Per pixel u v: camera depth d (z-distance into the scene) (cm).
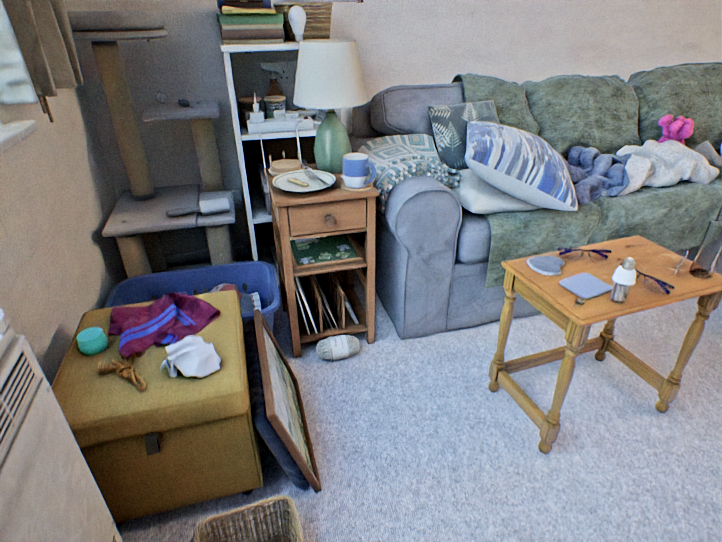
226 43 148.3
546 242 163.9
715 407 144.4
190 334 111.3
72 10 166.2
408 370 159.7
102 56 157.7
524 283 123.2
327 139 150.7
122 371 101.2
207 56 184.8
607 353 167.1
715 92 220.7
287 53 192.2
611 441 133.3
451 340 174.0
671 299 111.8
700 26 239.4
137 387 96.3
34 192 121.7
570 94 201.3
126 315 115.2
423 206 147.4
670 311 189.9
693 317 186.2
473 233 156.0
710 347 169.8
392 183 152.6
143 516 107.8
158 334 111.4
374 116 189.5
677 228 178.5
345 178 141.4
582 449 130.9
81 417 90.3
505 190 153.3
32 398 71.1
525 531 110.6
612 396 148.7
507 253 161.4
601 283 115.9
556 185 148.1
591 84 203.8
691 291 114.2
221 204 169.8
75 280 140.6
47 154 133.7
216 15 174.1
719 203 178.6
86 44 172.1
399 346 171.0
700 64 223.2
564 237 165.3
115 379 99.0
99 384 97.7
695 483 121.5
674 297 112.5
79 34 140.8
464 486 121.0
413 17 198.9
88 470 86.2
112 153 192.4
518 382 154.4
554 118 200.4
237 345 109.6
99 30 140.9
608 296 112.1
